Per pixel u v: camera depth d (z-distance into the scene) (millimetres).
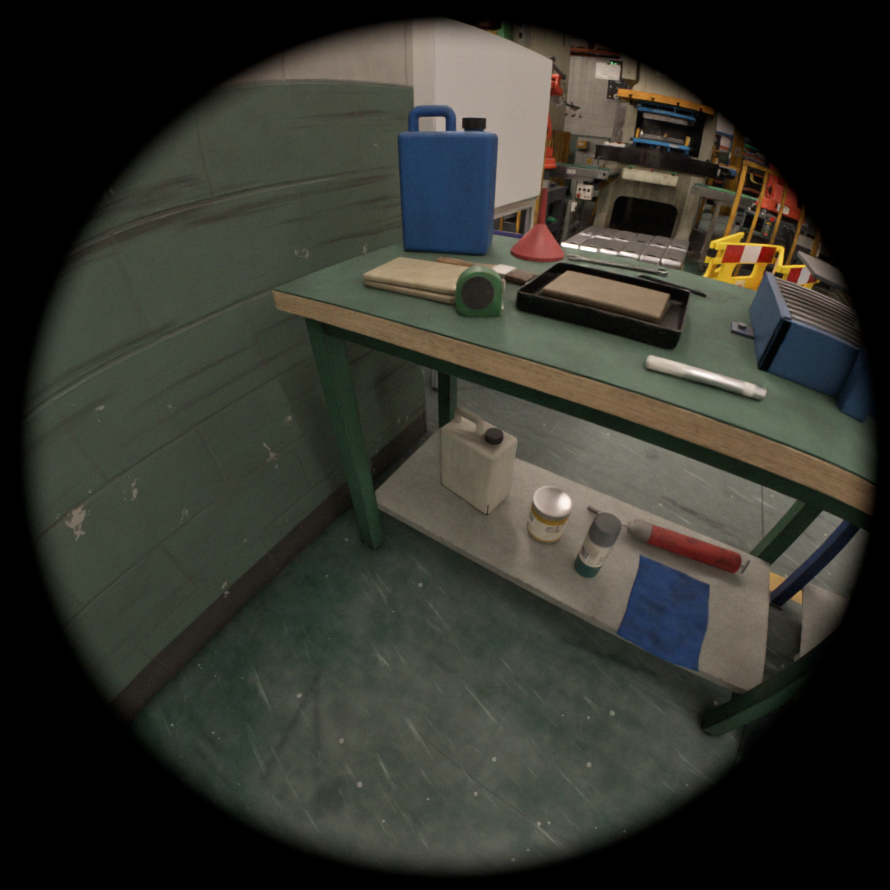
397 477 1195
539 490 993
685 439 406
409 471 1215
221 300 702
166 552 785
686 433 402
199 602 912
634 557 979
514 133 1591
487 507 1056
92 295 502
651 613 857
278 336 853
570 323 538
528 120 1652
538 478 1194
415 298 606
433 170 694
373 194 923
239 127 582
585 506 1110
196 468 788
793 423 370
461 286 521
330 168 786
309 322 707
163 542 771
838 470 323
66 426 532
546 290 569
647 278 707
